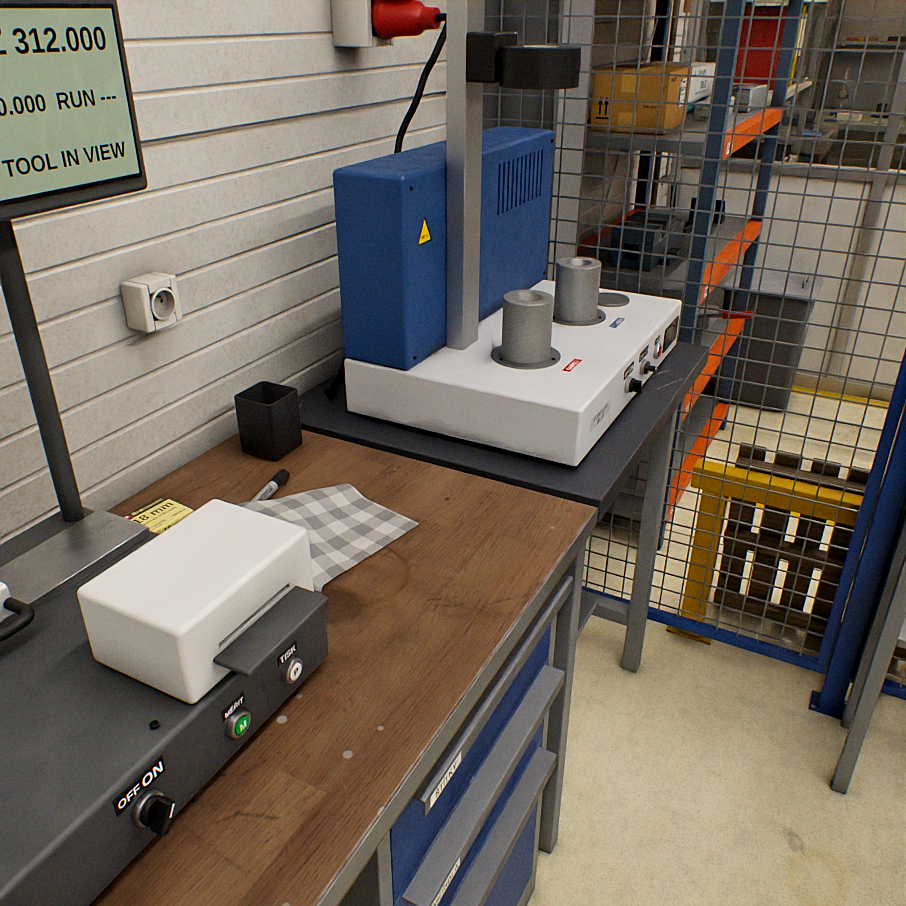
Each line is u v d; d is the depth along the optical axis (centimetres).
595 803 179.4
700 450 296.7
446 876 98.4
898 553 174.3
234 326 136.5
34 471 108.7
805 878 164.2
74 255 106.6
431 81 173.3
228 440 138.2
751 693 208.2
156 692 73.8
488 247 151.9
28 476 108.3
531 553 109.9
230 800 75.7
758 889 162.1
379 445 137.9
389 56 158.0
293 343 152.0
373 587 103.4
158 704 72.6
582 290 154.2
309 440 138.2
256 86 128.6
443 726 83.5
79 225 106.3
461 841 102.3
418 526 115.5
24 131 74.2
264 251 138.9
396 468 129.9
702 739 195.1
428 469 129.7
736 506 215.1
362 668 90.7
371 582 104.2
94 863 64.6
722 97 199.8
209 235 126.9
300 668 83.8
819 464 196.4
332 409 148.9
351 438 140.2
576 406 124.4
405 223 124.5
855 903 159.8
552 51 114.7
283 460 132.1
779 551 193.2
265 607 78.5
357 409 144.2
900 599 156.9
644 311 163.2
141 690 74.0
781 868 166.1
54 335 106.7
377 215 125.7
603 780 184.7
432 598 101.5
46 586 85.3
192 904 67.0
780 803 179.6
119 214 111.4
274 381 149.2
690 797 180.8
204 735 73.5
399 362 135.5
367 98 154.8
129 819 67.1
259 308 141.0
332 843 71.8
